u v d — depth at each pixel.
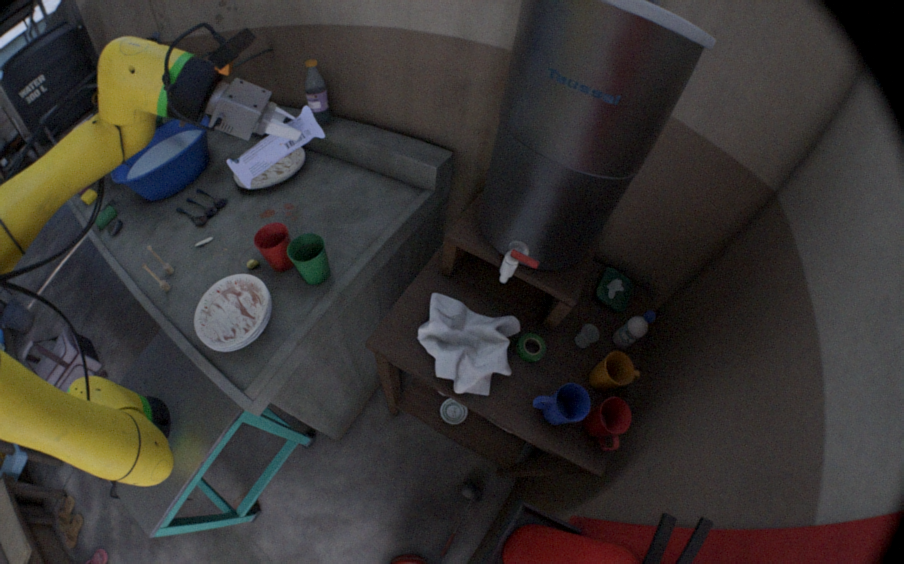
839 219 0.192
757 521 0.197
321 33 0.657
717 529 0.244
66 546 0.862
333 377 0.884
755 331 0.357
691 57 0.213
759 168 0.366
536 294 0.757
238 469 1.211
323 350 0.744
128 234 0.786
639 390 0.697
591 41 0.242
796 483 0.170
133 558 0.937
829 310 0.202
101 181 0.360
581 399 0.575
